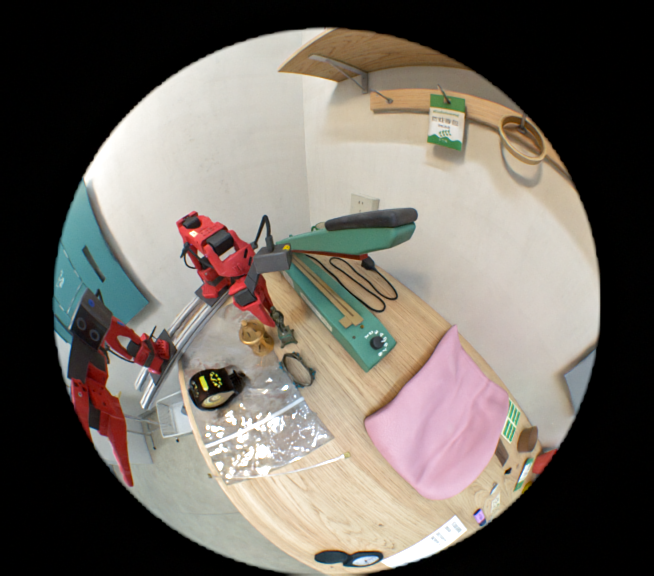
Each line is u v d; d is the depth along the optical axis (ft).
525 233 0.314
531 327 0.416
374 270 1.543
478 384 0.742
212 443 0.565
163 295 1.412
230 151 0.953
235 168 1.151
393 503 0.315
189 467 1.279
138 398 1.424
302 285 1.226
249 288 0.632
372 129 0.718
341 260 1.732
